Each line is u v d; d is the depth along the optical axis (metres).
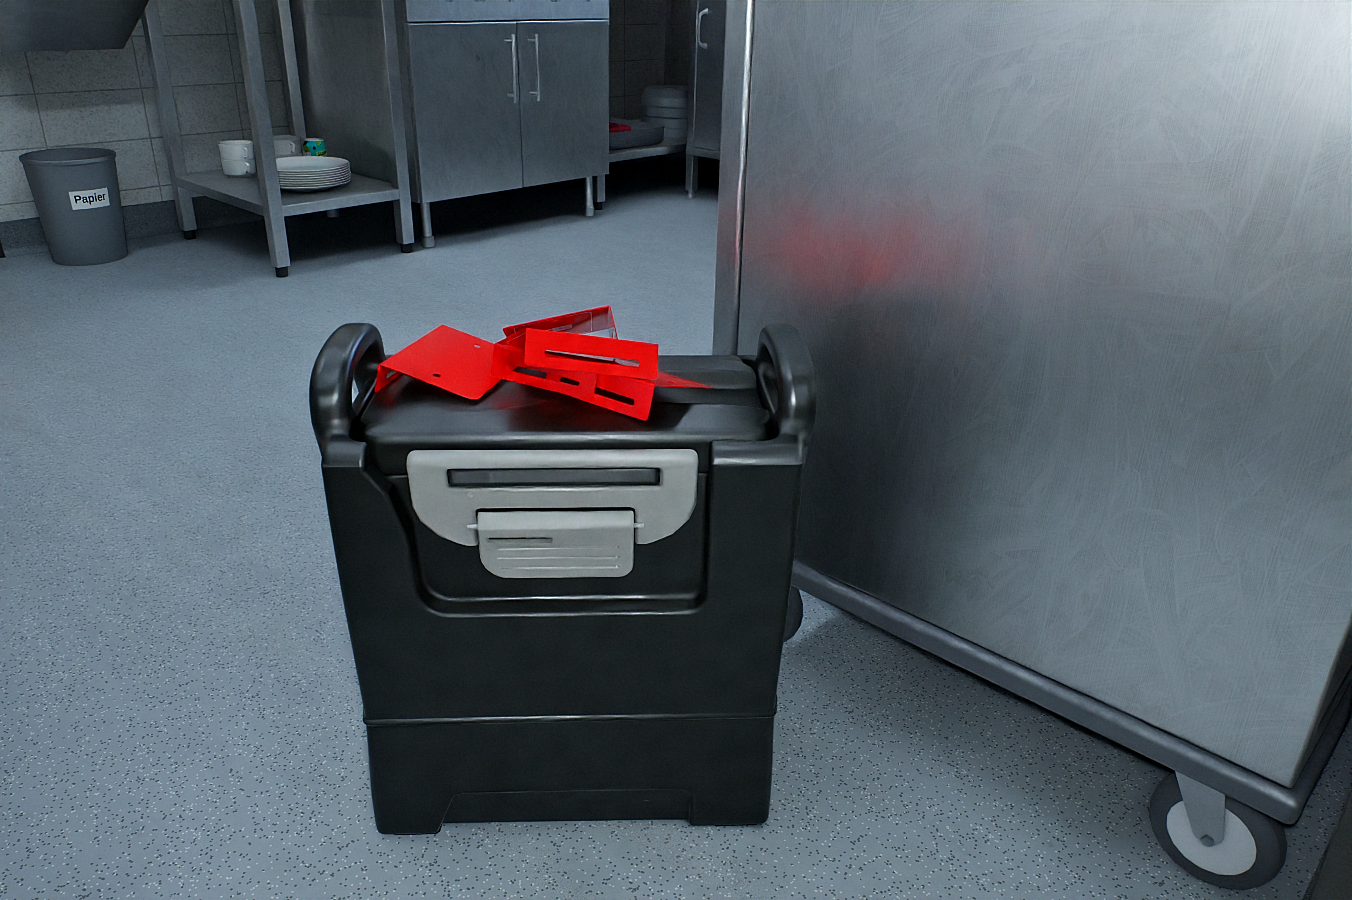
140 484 1.764
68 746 1.177
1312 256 0.774
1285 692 0.884
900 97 0.966
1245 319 0.818
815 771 1.168
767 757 1.046
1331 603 0.837
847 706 1.273
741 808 1.070
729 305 1.190
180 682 1.285
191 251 3.169
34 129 3.018
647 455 0.890
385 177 3.264
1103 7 0.822
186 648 1.349
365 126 3.256
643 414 0.920
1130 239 0.861
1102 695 1.007
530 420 0.922
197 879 1.011
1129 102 0.830
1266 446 0.836
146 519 1.655
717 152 3.919
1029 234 0.919
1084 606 0.991
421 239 3.281
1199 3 0.776
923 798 1.134
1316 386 0.798
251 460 1.859
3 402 2.071
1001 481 1.013
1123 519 0.938
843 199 1.042
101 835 1.059
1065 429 0.951
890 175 0.997
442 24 3.033
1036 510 0.996
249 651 1.346
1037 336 0.943
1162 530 0.916
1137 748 0.984
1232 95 0.779
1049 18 0.853
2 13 2.627
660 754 1.036
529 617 0.953
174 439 1.932
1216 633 0.910
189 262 3.055
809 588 1.220
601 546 0.934
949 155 0.949
